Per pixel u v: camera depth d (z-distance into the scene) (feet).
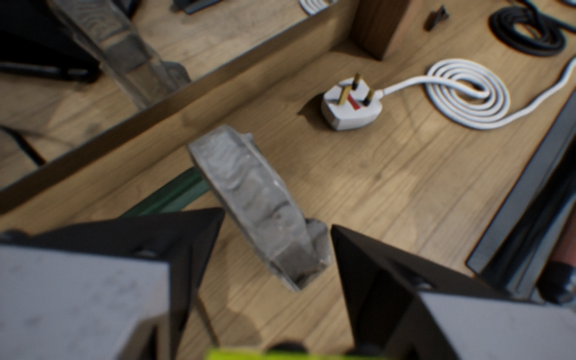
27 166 0.304
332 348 0.541
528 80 0.938
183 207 0.643
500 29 1.056
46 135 0.293
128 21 0.269
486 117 0.823
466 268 0.633
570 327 0.167
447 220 0.683
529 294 0.611
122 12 0.260
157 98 0.367
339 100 0.705
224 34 0.370
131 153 0.596
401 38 0.879
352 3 0.808
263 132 0.757
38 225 0.553
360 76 0.698
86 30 0.249
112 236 0.180
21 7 0.207
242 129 0.756
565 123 0.852
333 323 0.561
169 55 0.332
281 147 0.740
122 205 0.636
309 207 0.670
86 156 0.514
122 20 0.265
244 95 0.750
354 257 0.278
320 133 0.771
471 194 0.721
